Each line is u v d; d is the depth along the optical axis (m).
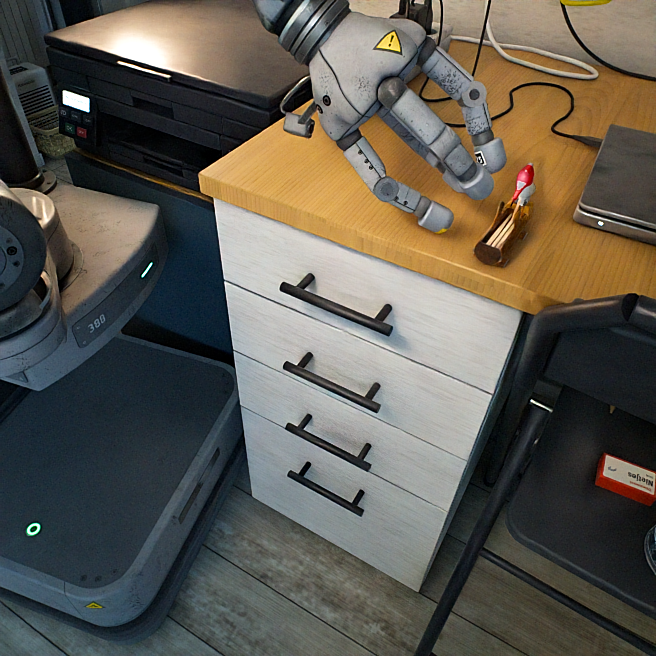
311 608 0.988
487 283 0.495
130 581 0.770
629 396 0.491
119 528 0.821
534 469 0.679
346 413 0.755
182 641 0.944
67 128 0.933
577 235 0.538
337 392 0.670
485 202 0.575
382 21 0.423
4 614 0.965
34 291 0.521
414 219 0.549
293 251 0.615
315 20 0.424
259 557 1.050
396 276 0.561
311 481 0.868
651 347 0.403
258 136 0.664
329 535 1.026
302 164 0.619
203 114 0.789
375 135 0.675
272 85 0.749
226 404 0.989
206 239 0.922
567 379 0.529
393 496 0.825
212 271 0.968
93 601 0.754
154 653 0.930
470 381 0.598
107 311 0.686
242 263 0.673
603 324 0.391
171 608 0.981
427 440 0.700
